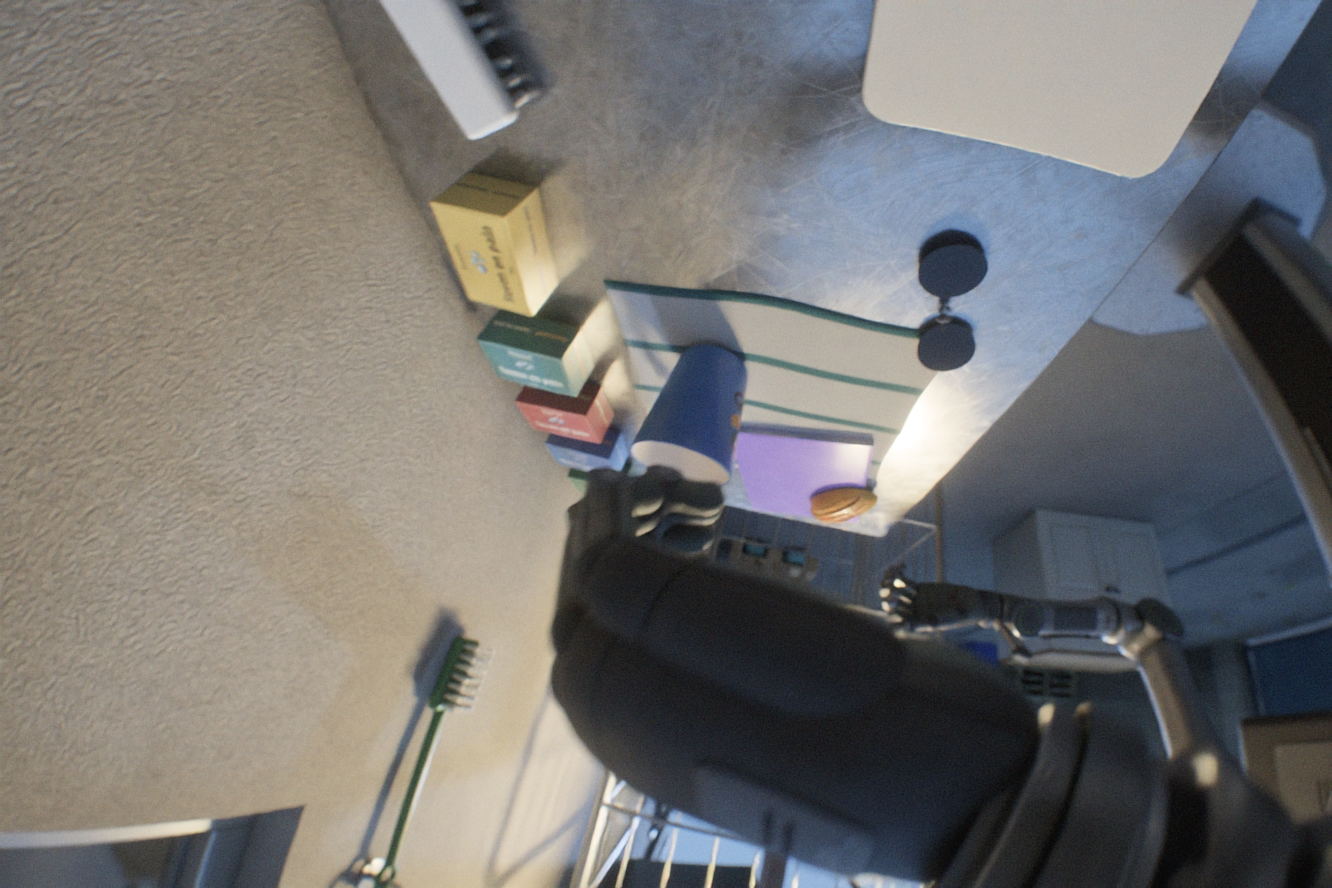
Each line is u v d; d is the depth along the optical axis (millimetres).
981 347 320
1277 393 527
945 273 266
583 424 469
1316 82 504
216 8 118
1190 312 804
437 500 405
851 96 198
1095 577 1950
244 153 165
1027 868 52
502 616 562
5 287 70
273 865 210
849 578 4010
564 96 220
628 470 634
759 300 327
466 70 184
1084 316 273
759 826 79
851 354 356
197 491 177
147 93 105
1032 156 200
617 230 297
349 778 297
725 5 172
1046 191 213
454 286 371
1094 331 1200
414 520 375
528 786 701
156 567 153
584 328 397
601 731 92
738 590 88
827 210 256
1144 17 126
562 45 195
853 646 79
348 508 297
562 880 950
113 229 111
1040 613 648
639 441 323
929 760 66
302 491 253
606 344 411
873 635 82
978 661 82
